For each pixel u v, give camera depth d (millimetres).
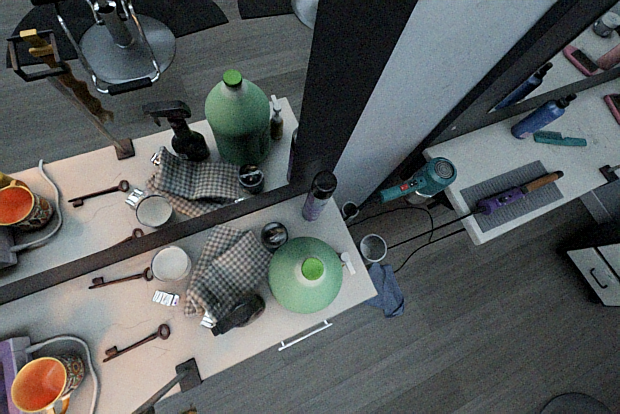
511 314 1695
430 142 929
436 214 1837
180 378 610
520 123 985
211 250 769
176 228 692
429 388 1518
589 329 1724
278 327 736
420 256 1737
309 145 571
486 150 986
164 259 712
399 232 1768
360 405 1456
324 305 576
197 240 778
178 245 768
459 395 1526
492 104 818
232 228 797
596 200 1922
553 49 631
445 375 1548
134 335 692
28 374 595
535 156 1004
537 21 550
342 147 652
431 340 1595
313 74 377
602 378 1644
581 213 1972
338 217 847
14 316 675
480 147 987
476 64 612
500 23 504
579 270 1731
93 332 684
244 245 761
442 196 976
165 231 681
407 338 1583
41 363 614
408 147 977
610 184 1831
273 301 754
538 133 1029
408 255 1730
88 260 650
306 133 519
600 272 1616
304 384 1454
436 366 1556
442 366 1560
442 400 1508
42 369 630
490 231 893
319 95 426
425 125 840
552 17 523
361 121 638
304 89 398
